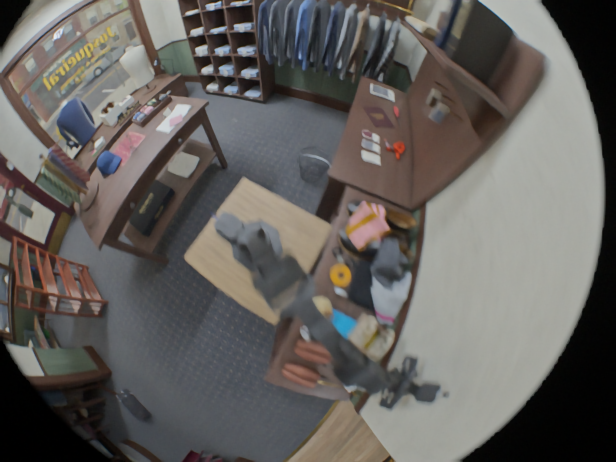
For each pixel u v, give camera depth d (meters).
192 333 1.155
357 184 0.803
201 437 0.495
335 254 0.650
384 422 0.171
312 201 1.756
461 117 0.451
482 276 0.236
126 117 1.753
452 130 0.514
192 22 1.611
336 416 0.742
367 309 0.553
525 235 0.140
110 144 1.642
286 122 2.281
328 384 0.399
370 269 0.601
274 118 2.321
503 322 0.110
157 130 1.080
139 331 1.075
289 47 1.429
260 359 1.084
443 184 0.527
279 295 0.313
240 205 0.809
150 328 1.115
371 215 0.634
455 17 0.211
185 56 2.451
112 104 1.627
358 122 1.008
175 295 1.308
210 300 1.316
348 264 0.640
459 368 0.139
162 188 1.383
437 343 0.259
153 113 1.156
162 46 2.064
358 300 0.543
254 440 0.568
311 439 0.583
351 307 0.562
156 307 1.229
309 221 0.774
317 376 0.412
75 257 1.313
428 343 0.290
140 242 1.235
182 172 1.535
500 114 0.235
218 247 0.718
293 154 2.025
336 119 2.327
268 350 1.128
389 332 0.345
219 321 1.233
